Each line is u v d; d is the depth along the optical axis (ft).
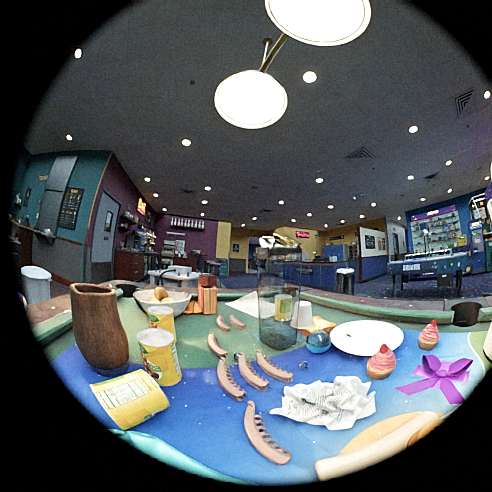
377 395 0.340
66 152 3.351
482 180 4.895
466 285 4.175
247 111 2.199
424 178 8.683
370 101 4.263
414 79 2.292
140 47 1.360
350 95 4.268
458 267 4.063
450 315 0.606
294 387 0.547
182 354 0.819
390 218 22.058
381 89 3.494
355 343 0.991
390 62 2.173
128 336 0.744
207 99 4.707
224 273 22.415
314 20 0.611
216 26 1.709
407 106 3.707
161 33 1.255
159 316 0.905
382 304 1.606
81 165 4.468
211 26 1.666
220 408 0.372
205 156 8.693
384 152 7.280
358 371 0.628
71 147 3.477
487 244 3.771
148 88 3.276
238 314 1.992
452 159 5.278
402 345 0.727
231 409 0.380
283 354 1.010
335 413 0.291
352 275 7.457
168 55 2.251
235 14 1.383
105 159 5.660
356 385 0.430
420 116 3.837
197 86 3.974
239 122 2.444
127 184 9.581
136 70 2.203
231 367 0.789
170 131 6.119
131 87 2.816
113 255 7.992
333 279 12.957
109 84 1.999
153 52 1.851
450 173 6.765
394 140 6.070
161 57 2.215
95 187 5.220
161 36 1.374
